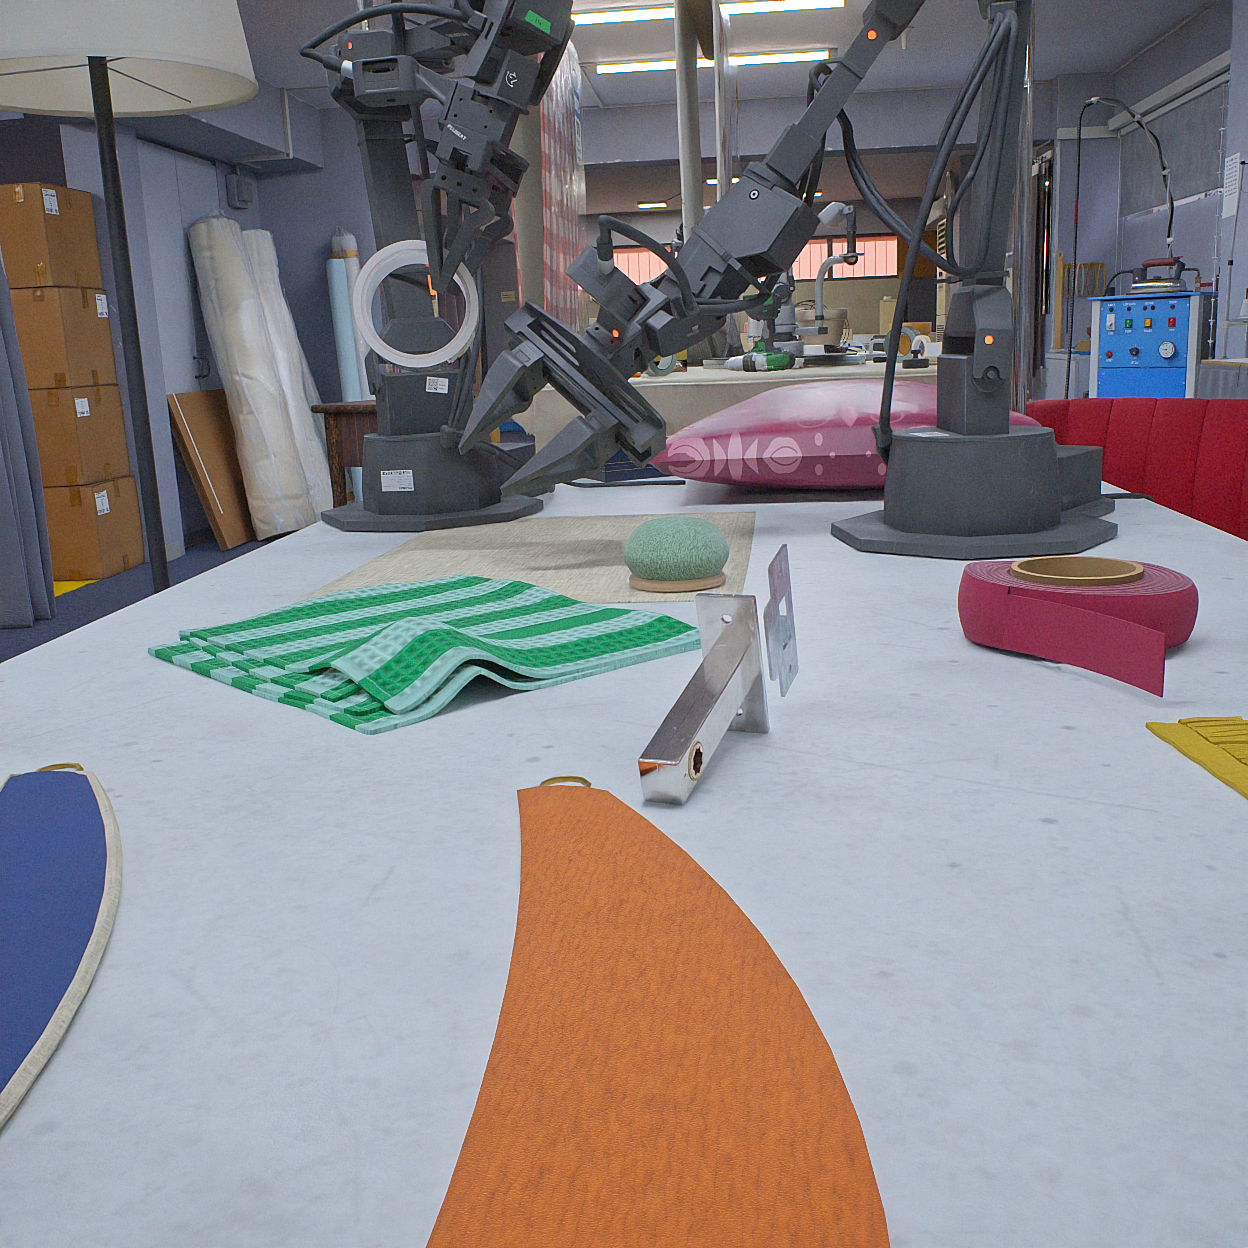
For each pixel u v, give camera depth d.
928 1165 0.251
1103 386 5.332
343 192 7.290
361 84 0.917
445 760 0.511
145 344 5.804
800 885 0.381
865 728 0.528
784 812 0.440
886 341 4.160
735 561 0.921
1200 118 5.815
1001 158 0.908
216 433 6.460
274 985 0.334
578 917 0.354
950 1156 0.253
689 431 1.244
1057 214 7.249
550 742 0.528
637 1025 0.296
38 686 0.656
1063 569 0.686
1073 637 0.588
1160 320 5.089
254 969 0.343
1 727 0.584
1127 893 0.366
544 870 0.389
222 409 6.625
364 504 1.234
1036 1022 0.300
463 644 0.600
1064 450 1.073
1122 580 0.627
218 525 6.172
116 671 0.681
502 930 0.360
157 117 5.488
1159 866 0.383
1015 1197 0.240
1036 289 7.595
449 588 0.815
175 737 0.557
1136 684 0.552
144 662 0.698
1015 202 1.776
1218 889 0.365
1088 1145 0.254
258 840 0.435
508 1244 0.226
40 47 1.349
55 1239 0.239
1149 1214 0.233
